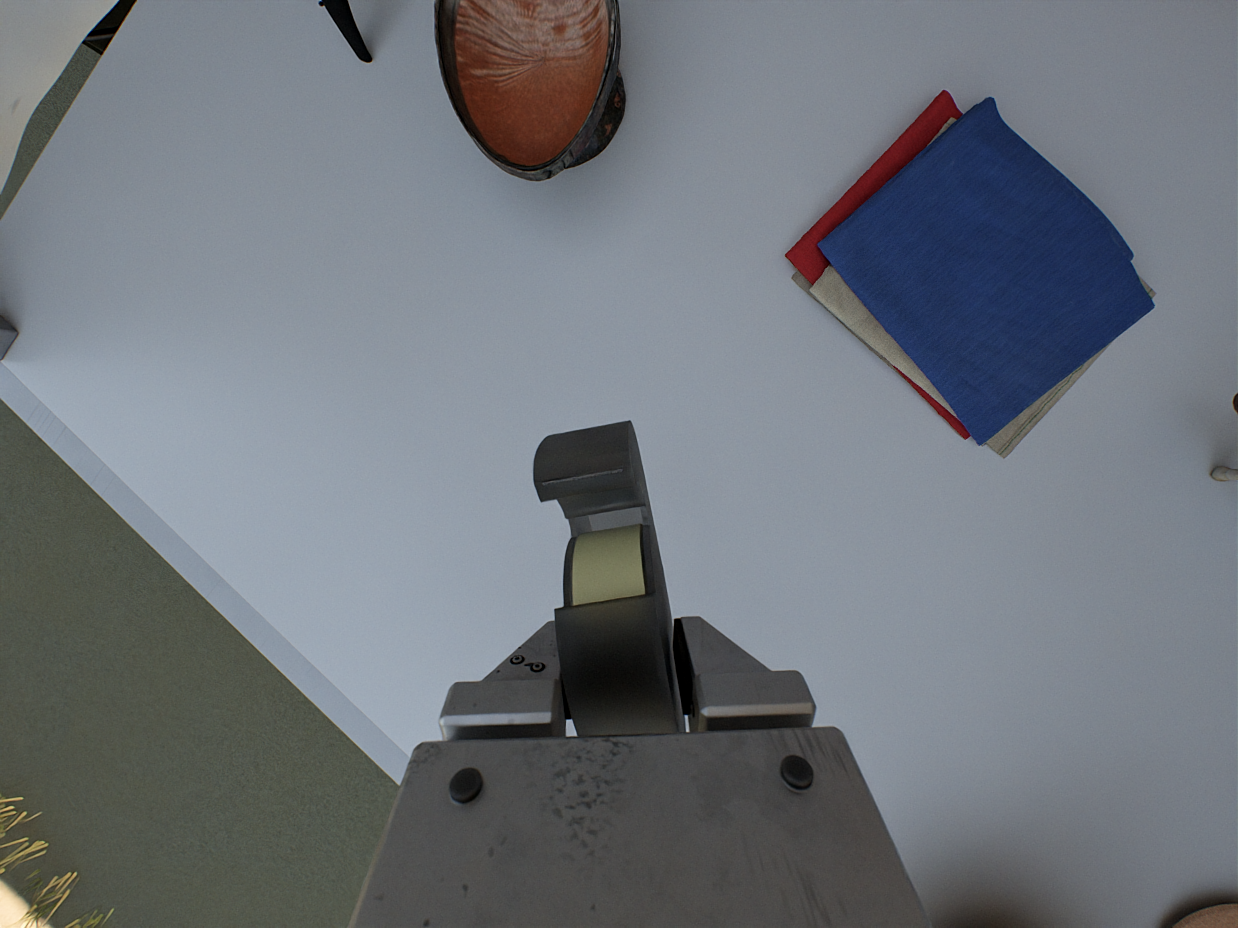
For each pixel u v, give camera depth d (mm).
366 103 405
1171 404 355
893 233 351
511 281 403
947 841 397
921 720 392
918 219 349
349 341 422
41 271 451
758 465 392
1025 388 358
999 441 366
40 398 462
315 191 416
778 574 396
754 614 401
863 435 381
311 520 439
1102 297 345
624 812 89
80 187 440
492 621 427
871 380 377
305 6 405
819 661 398
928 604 385
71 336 453
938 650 387
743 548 398
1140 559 365
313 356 427
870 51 360
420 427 421
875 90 362
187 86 422
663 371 395
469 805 91
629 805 90
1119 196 349
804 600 396
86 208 441
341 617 443
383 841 86
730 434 392
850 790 92
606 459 128
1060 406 364
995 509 374
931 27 355
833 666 397
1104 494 365
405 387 420
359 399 425
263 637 457
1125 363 357
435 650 435
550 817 89
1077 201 338
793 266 378
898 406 377
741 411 390
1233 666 364
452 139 400
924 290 353
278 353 431
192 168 427
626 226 389
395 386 421
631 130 383
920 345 355
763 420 389
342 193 413
